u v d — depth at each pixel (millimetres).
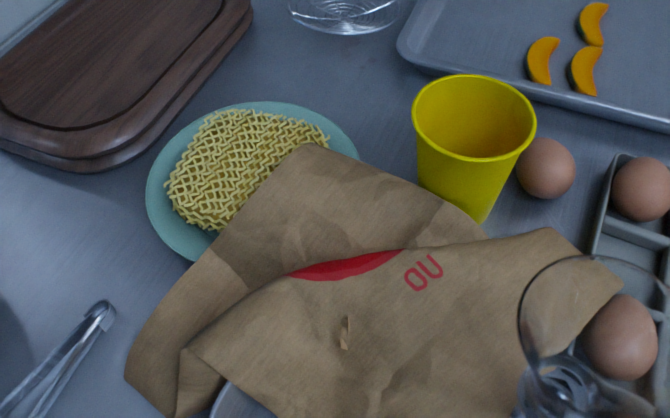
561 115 473
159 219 392
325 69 520
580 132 460
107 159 438
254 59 533
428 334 281
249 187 390
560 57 516
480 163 329
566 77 498
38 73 489
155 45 507
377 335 286
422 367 275
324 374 297
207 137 419
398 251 299
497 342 283
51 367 344
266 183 366
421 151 356
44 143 425
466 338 281
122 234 409
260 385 286
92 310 360
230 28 519
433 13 557
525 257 316
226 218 376
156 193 408
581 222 403
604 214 379
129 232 410
